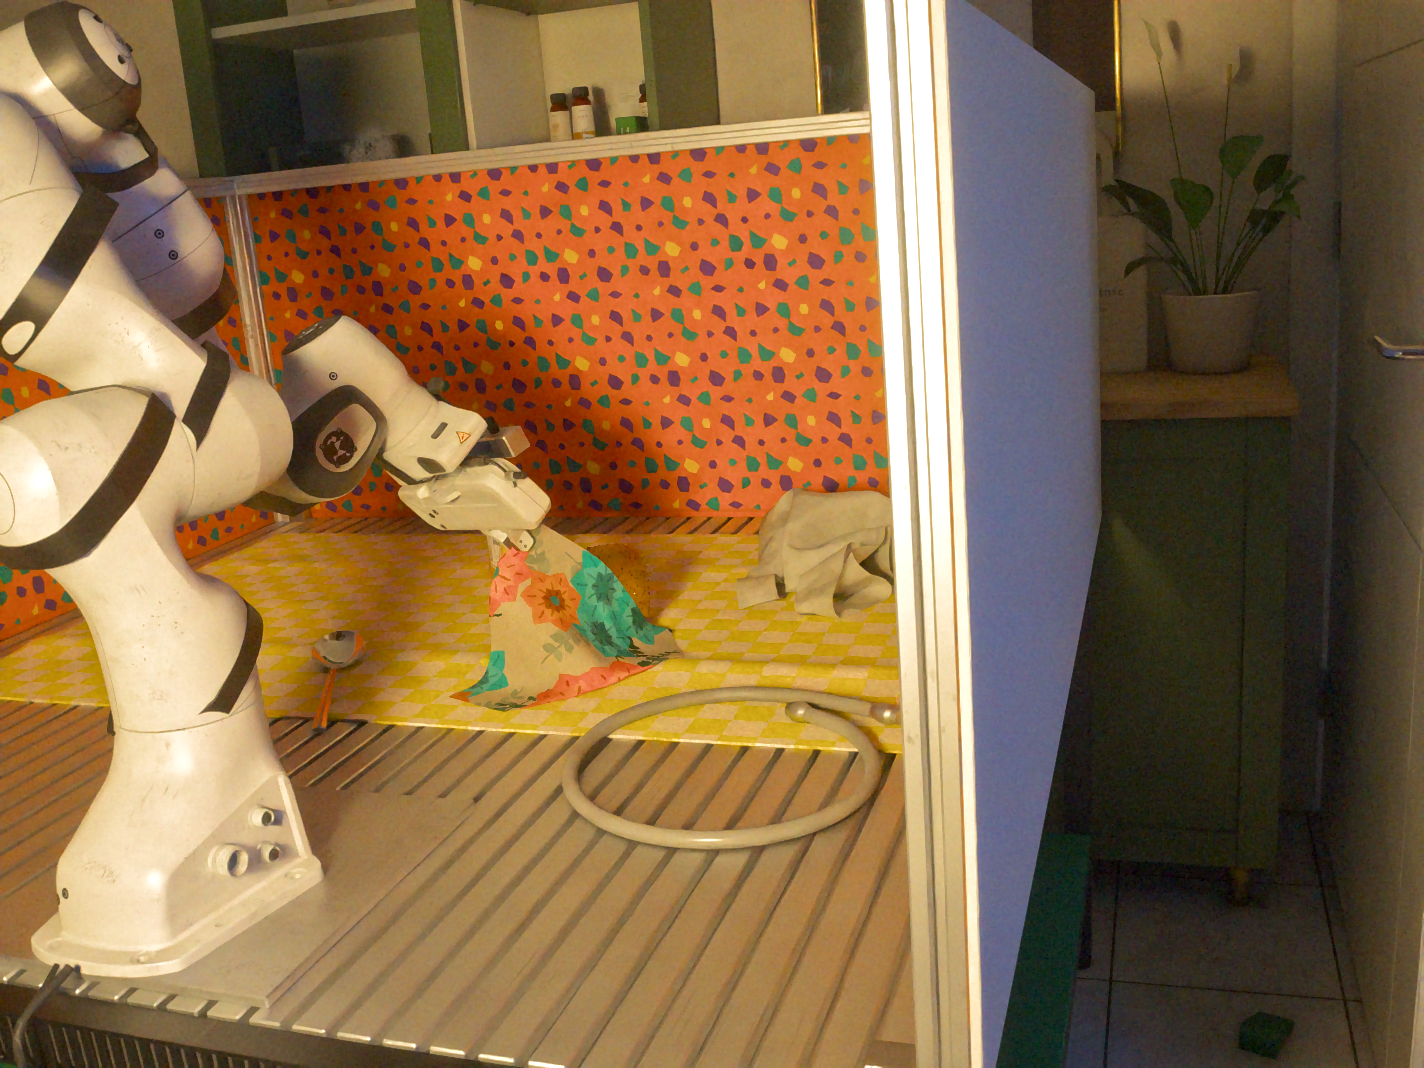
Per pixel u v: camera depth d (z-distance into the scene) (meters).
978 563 0.679
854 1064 0.784
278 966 0.920
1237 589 2.000
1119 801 2.144
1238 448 1.940
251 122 2.527
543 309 2.089
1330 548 2.341
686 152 1.954
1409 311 1.578
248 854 0.978
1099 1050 1.864
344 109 2.647
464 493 1.377
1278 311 2.266
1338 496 2.227
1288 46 2.152
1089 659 1.923
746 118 2.452
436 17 2.195
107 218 0.980
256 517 2.273
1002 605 0.778
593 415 2.111
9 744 1.393
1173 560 2.017
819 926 0.934
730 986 0.885
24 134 0.957
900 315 0.621
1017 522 0.852
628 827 1.076
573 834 1.099
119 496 0.903
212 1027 0.875
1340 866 2.159
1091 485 1.658
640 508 2.129
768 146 1.915
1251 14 2.156
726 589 1.709
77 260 0.943
